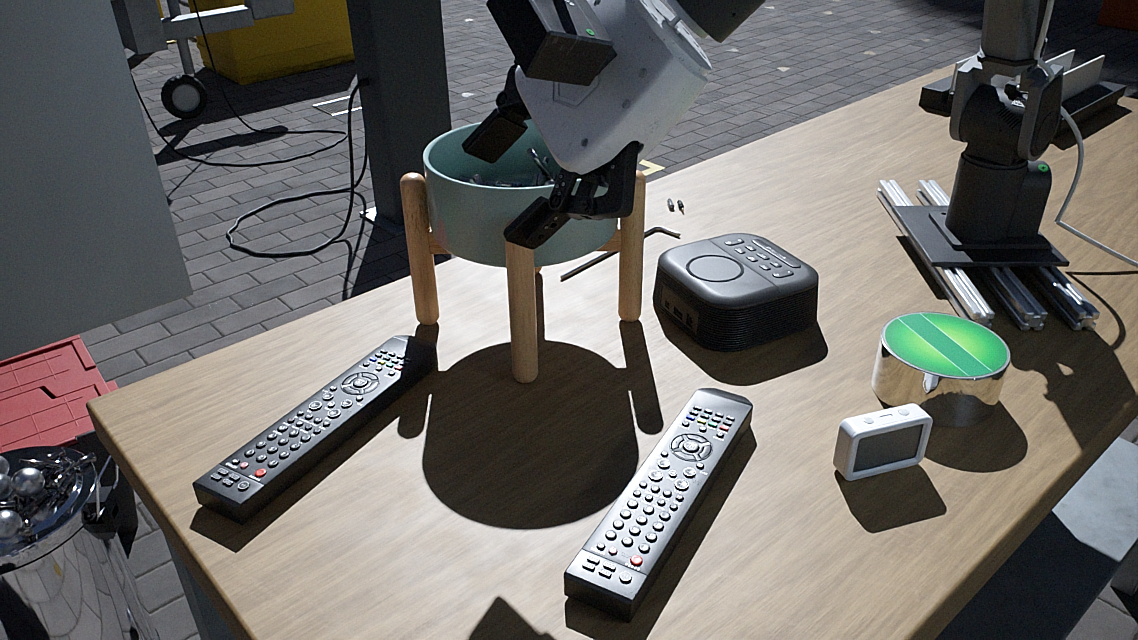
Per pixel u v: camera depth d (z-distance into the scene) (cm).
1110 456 150.9
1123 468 148.3
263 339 82.4
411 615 55.0
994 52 81.3
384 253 288.6
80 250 37.3
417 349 76.7
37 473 130.0
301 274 277.0
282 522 62.0
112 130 36.4
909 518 61.6
